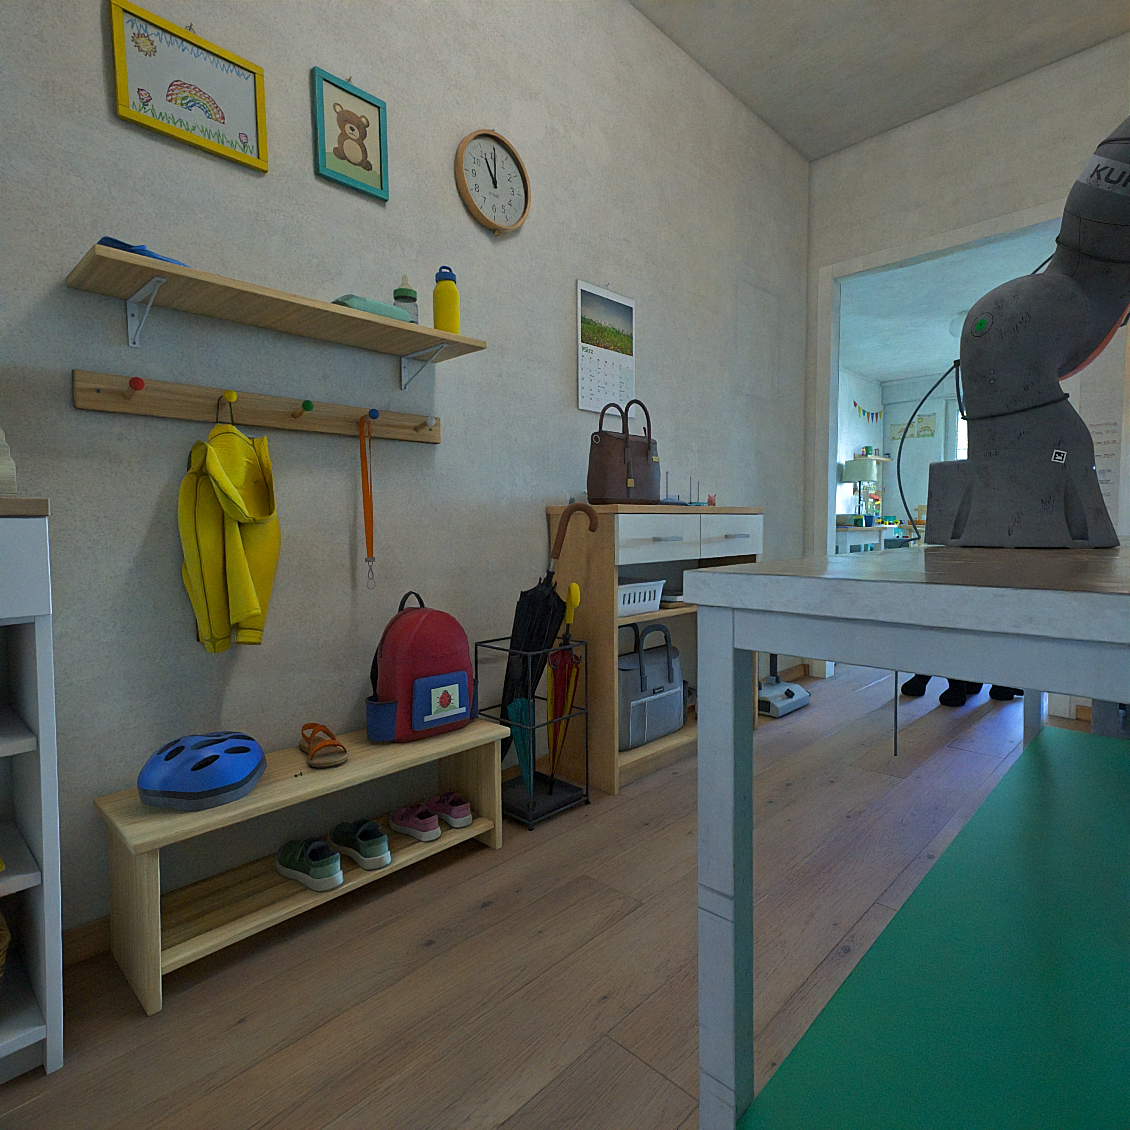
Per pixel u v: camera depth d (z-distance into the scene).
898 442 8.820
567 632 1.859
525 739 1.806
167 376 1.362
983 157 2.883
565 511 1.819
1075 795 1.422
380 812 1.740
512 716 1.806
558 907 1.418
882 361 7.630
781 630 0.599
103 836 1.311
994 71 2.751
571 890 1.481
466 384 1.895
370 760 1.447
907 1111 0.673
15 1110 0.968
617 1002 1.143
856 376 8.229
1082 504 1.051
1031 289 1.060
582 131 2.203
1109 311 1.059
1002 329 1.069
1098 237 1.010
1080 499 1.053
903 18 2.452
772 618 0.605
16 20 1.193
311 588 1.588
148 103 1.322
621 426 2.394
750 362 3.034
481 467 1.942
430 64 1.784
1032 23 2.501
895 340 6.746
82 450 1.267
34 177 1.211
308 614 1.584
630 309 2.395
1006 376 1.075
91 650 1.286
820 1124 0.657
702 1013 0.676
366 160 1.648
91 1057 1.053
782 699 2.794
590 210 2.242
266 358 1.499
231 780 1.245
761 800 1.947
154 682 1.362
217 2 1.416
